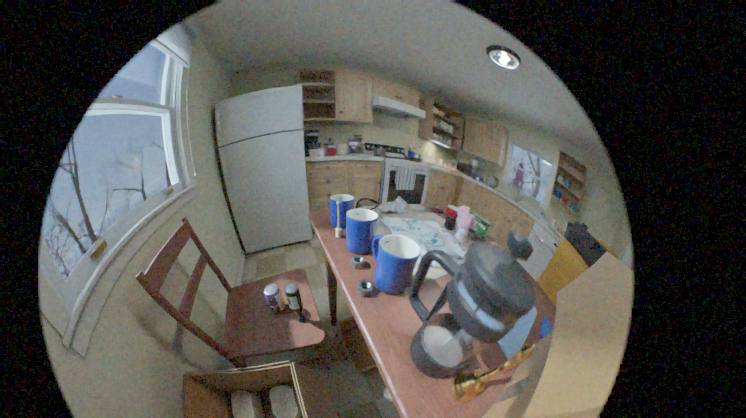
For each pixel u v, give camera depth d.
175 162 0.440
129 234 0.204
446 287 0.173
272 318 0.629
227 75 0.522
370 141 1.838
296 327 0.603
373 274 0.371
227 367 0.740
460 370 0.197
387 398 0.733
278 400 0.426
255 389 0.476
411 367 0.217
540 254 0.937
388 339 0.257
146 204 0.302
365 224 0.363
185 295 0.379
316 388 0.379
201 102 0.407
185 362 0.414
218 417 0.320
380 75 1.028
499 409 0.099
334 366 0.895
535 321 0.216
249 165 1.099
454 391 0.170
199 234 0.758
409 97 1.146
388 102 1.127
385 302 0.313
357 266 0.381
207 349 0.615
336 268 0.387
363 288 0.341
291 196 1.436
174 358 0.359
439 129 1.601
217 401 0.368
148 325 0.277
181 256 0.561
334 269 0.389
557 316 0.066
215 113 0.623
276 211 1.485
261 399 0.493
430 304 0.304
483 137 1.249
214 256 0.948
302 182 1.377
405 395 0.185
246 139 0.963
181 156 0.458
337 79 0.911
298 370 0.355
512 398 0.092
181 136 0.377
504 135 0.884
